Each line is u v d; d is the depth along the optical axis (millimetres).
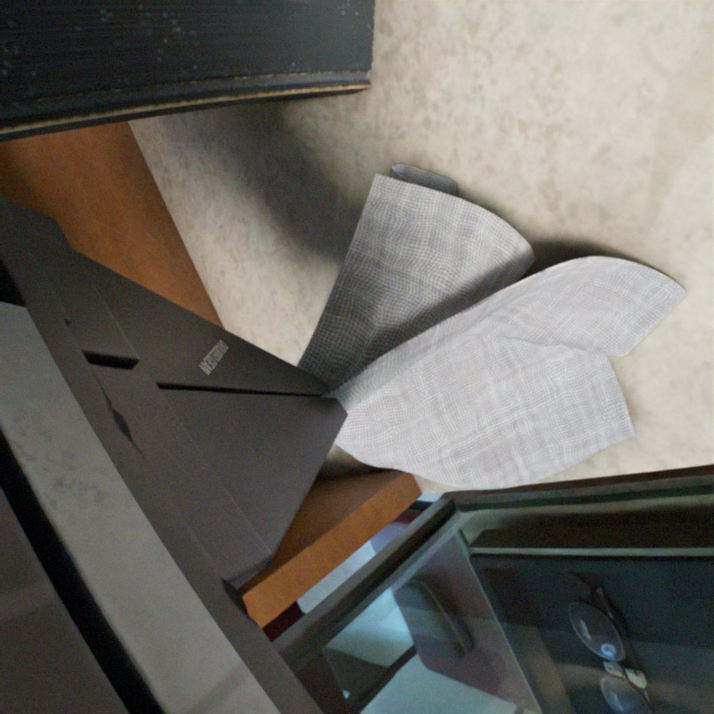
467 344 208
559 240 181
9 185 310
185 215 357
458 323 137
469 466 203
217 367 84
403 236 150
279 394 102
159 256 361
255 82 172
